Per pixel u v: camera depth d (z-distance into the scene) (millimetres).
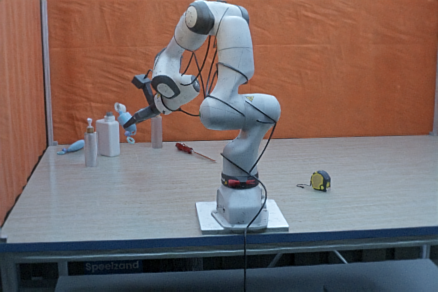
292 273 3417
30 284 3774
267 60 3307
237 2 3235
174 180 2697
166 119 3327
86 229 2164
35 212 2319
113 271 3679
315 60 3330
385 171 2817
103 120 3055
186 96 2571
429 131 3479
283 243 2155
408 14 3335
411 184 2636
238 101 2134
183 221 2240
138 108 3284
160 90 2541
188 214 2307
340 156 3058
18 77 2548
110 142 3023
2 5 2274
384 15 3322
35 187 2601
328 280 3332
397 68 3396
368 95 3401
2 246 2046
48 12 3141
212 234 2126
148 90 2669
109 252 2098
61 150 3169
